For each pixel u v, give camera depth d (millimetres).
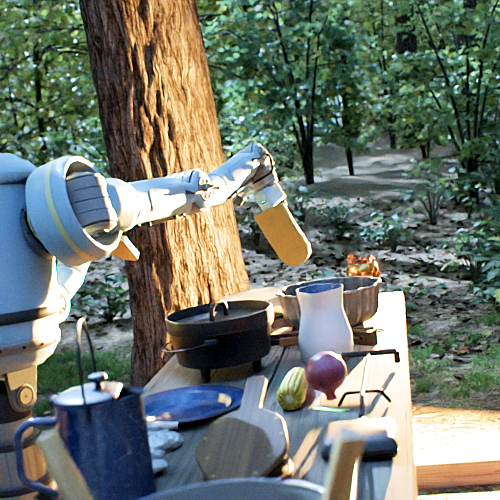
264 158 2537
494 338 5228
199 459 1381
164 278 4145
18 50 32651
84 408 1236
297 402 1705
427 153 19066
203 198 2211
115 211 1903
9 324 1859
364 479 1348
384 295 2695
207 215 4136
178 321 2068
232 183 2374
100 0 4037
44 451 824
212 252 4159
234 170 2403
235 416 1465
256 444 1390
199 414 1756
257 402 1490
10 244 1859
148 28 4017
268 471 1338
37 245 1884
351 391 1676
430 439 3765
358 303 2288
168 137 4076
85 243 1829
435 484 3275
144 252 4163
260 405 1485
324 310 2001
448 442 3700
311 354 2013
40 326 1918
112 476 1253
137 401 1287
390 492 1290
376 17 22613
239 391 1811
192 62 4097
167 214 2114
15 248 1867
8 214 1860
